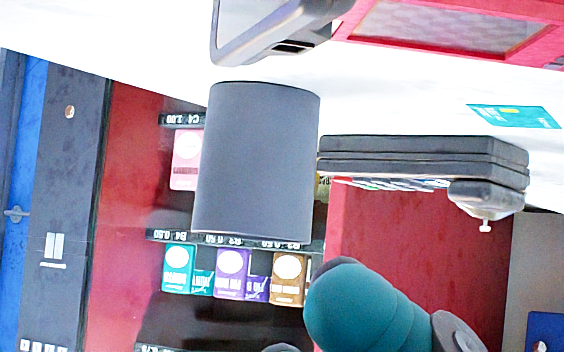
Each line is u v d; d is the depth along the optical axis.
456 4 0.412
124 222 2.614
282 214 0.743
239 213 0.738
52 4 0.581
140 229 2.435
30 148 4.047
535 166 1.041
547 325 2.488
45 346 2.550
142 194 2.662
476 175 0.879
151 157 2.685
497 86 0.680
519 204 0.923
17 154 4.086
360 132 0.941
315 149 0.773
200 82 0.777
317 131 0.776
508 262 2.740
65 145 2.599
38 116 4.045
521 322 2.742
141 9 0.575
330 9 0.271
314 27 0.291
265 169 0.742
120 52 0.696
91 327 2.532
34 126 4.050
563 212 1.490
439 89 0.711
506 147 0.897
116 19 0.604
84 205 2.533
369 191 2.187
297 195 0.751
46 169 2.628
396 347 0.159
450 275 2.482
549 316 2.488
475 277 2.588
